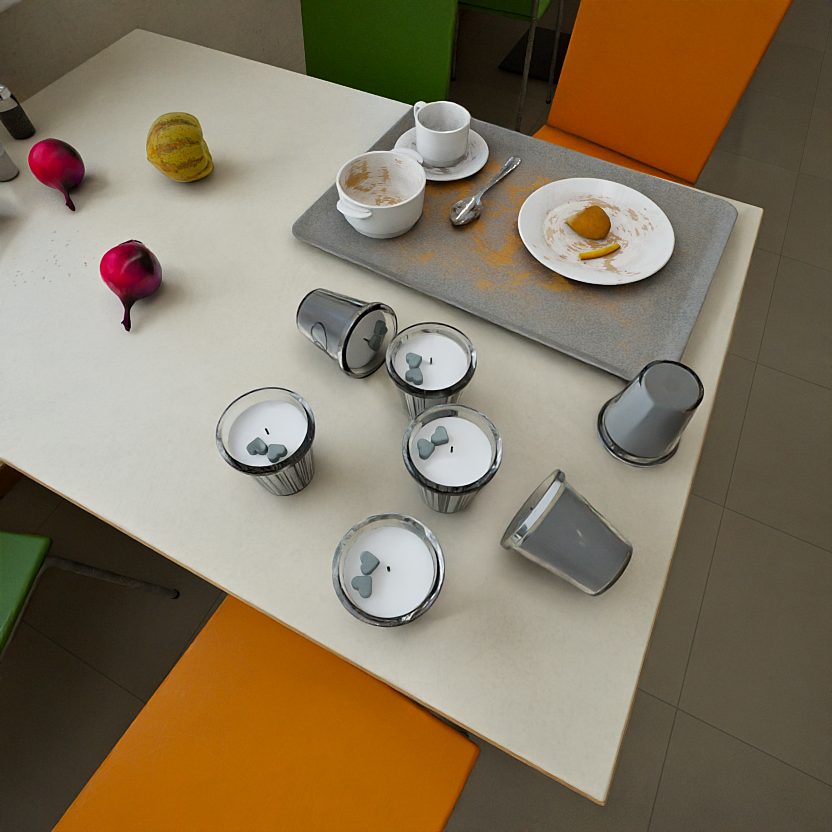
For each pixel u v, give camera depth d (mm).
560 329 647
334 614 488
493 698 454
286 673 715
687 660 1144
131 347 642
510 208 757
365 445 575
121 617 1189
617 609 490
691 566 1245
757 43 1000
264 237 736
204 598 1210
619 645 475
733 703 1102
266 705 696
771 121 2137
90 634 1171
